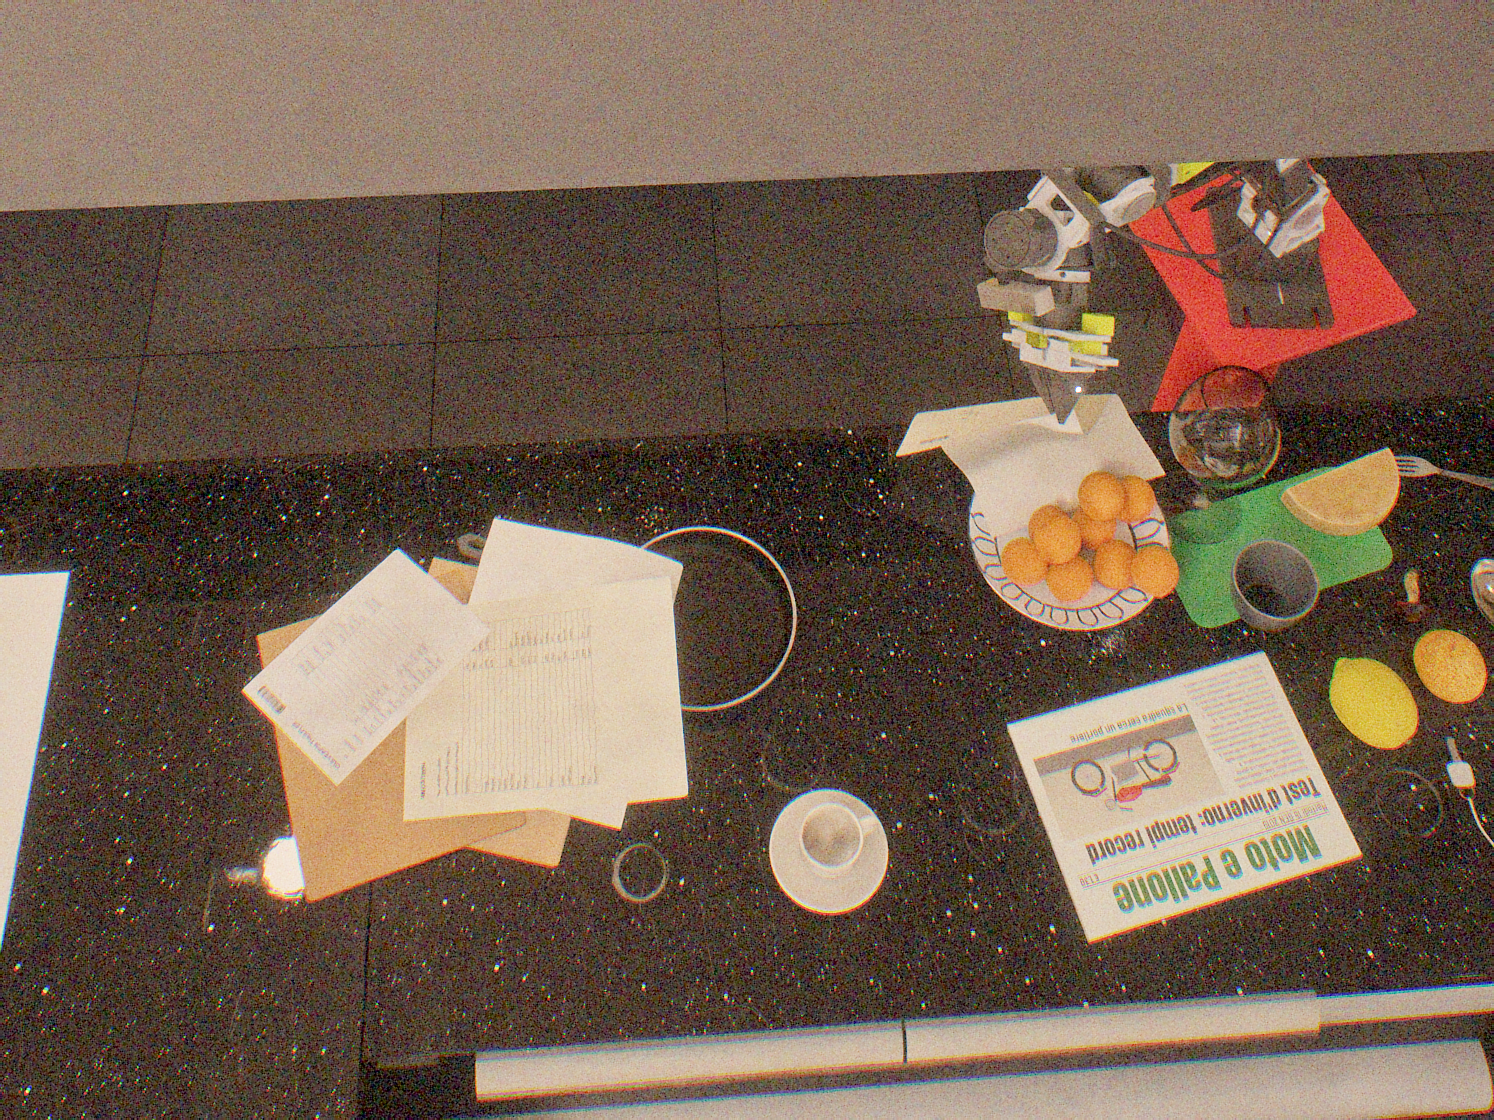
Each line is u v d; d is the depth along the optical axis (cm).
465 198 347.0
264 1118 165.5
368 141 47.0
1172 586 194.6
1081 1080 221.3
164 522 202.9
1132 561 196.4
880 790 186.3
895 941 177.0
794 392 321.9
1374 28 46.6
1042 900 179.9
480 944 175.6
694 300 333.7
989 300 196.5
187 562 199.9
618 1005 172.5
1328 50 47.2
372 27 43.8
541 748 187.0
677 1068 173.5
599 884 179.5
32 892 177.3
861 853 181.5
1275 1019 177.8
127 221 341.0
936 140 48.7
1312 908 180.2
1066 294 195.7
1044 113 48.2
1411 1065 223.6
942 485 208.9
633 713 188.4
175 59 44.1
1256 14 45.9
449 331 327.7
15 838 180.2
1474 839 185.1
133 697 190.0
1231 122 49.1
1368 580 203.1
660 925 177.2
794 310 333.0
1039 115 48.3
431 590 197.6
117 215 341.8
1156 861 182.0
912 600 199.8
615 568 196.4
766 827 183.6
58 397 316.4
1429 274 342.8
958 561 202.9
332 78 45.0
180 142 46.4
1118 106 48.2
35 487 205.1
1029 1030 176.1
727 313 332.1
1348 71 47.9
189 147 46.6
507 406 318.2
